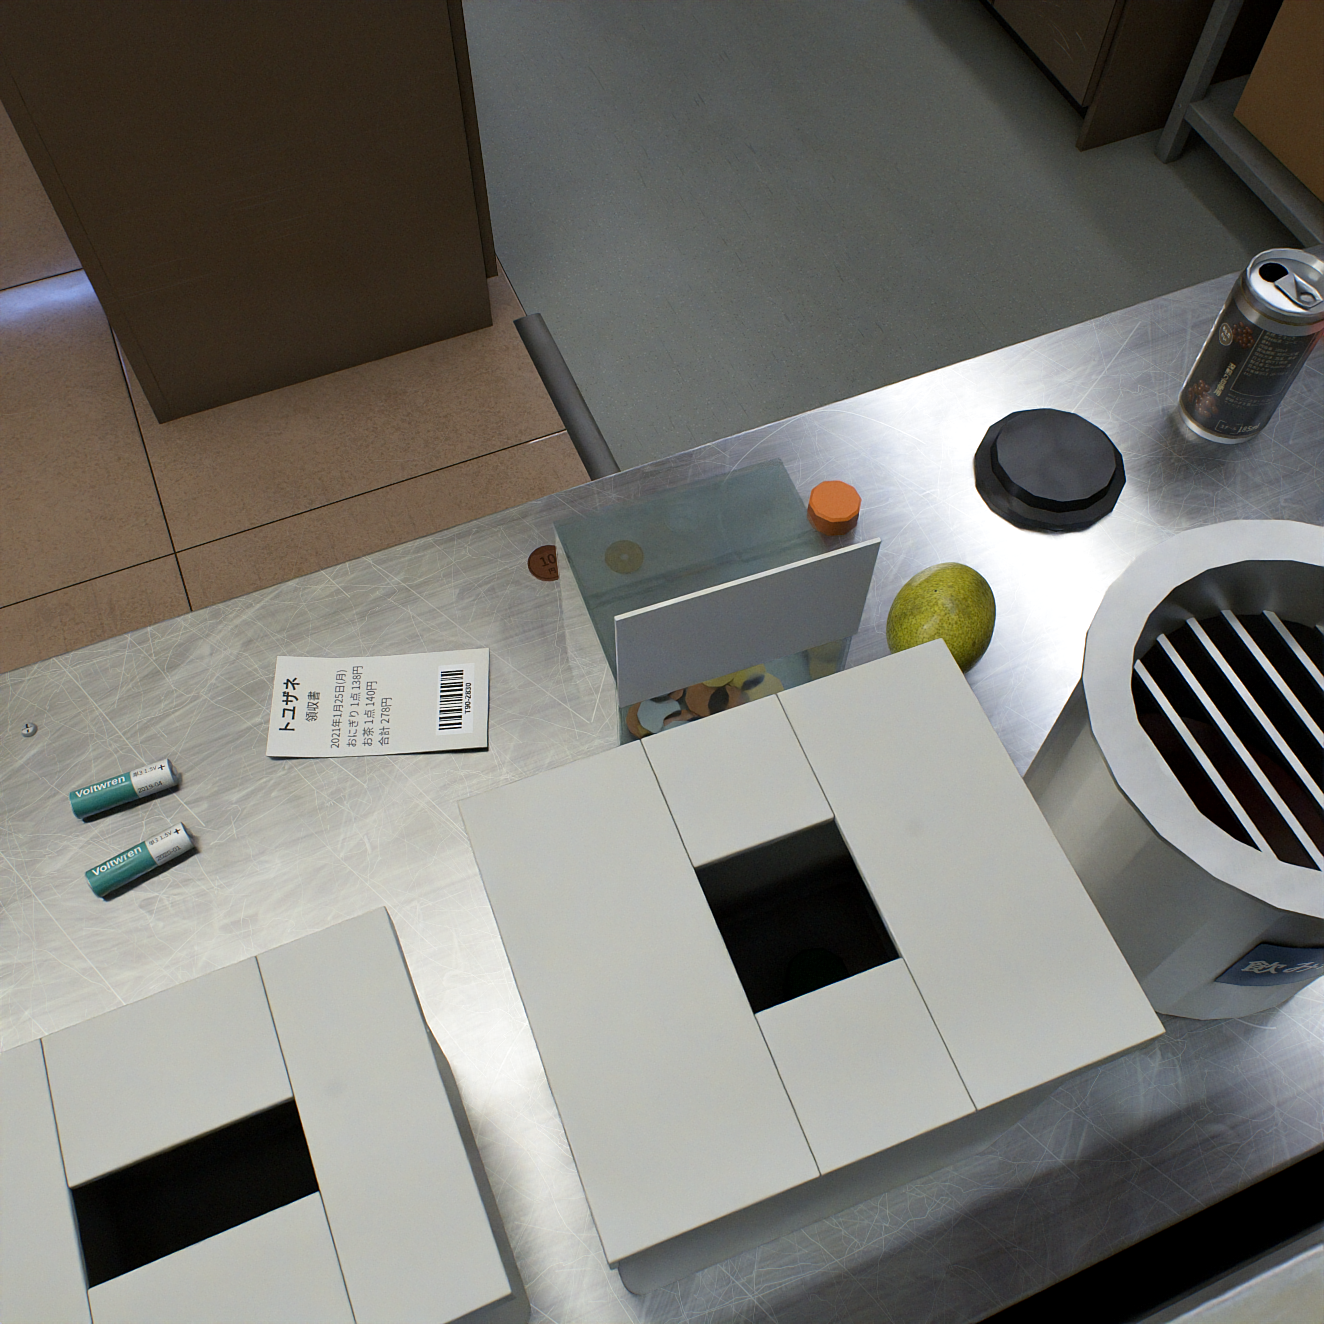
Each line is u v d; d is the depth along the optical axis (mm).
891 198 2193
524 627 706
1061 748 564
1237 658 622
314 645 699
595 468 1895
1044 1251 554
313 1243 393
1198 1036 600
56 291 2063
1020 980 405
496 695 685
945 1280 548
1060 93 2336
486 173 2212
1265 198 2056
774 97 2321
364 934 441
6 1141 406
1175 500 755
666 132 2270
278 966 435
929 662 462
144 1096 413
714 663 554
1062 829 566
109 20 1436
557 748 670
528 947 408
